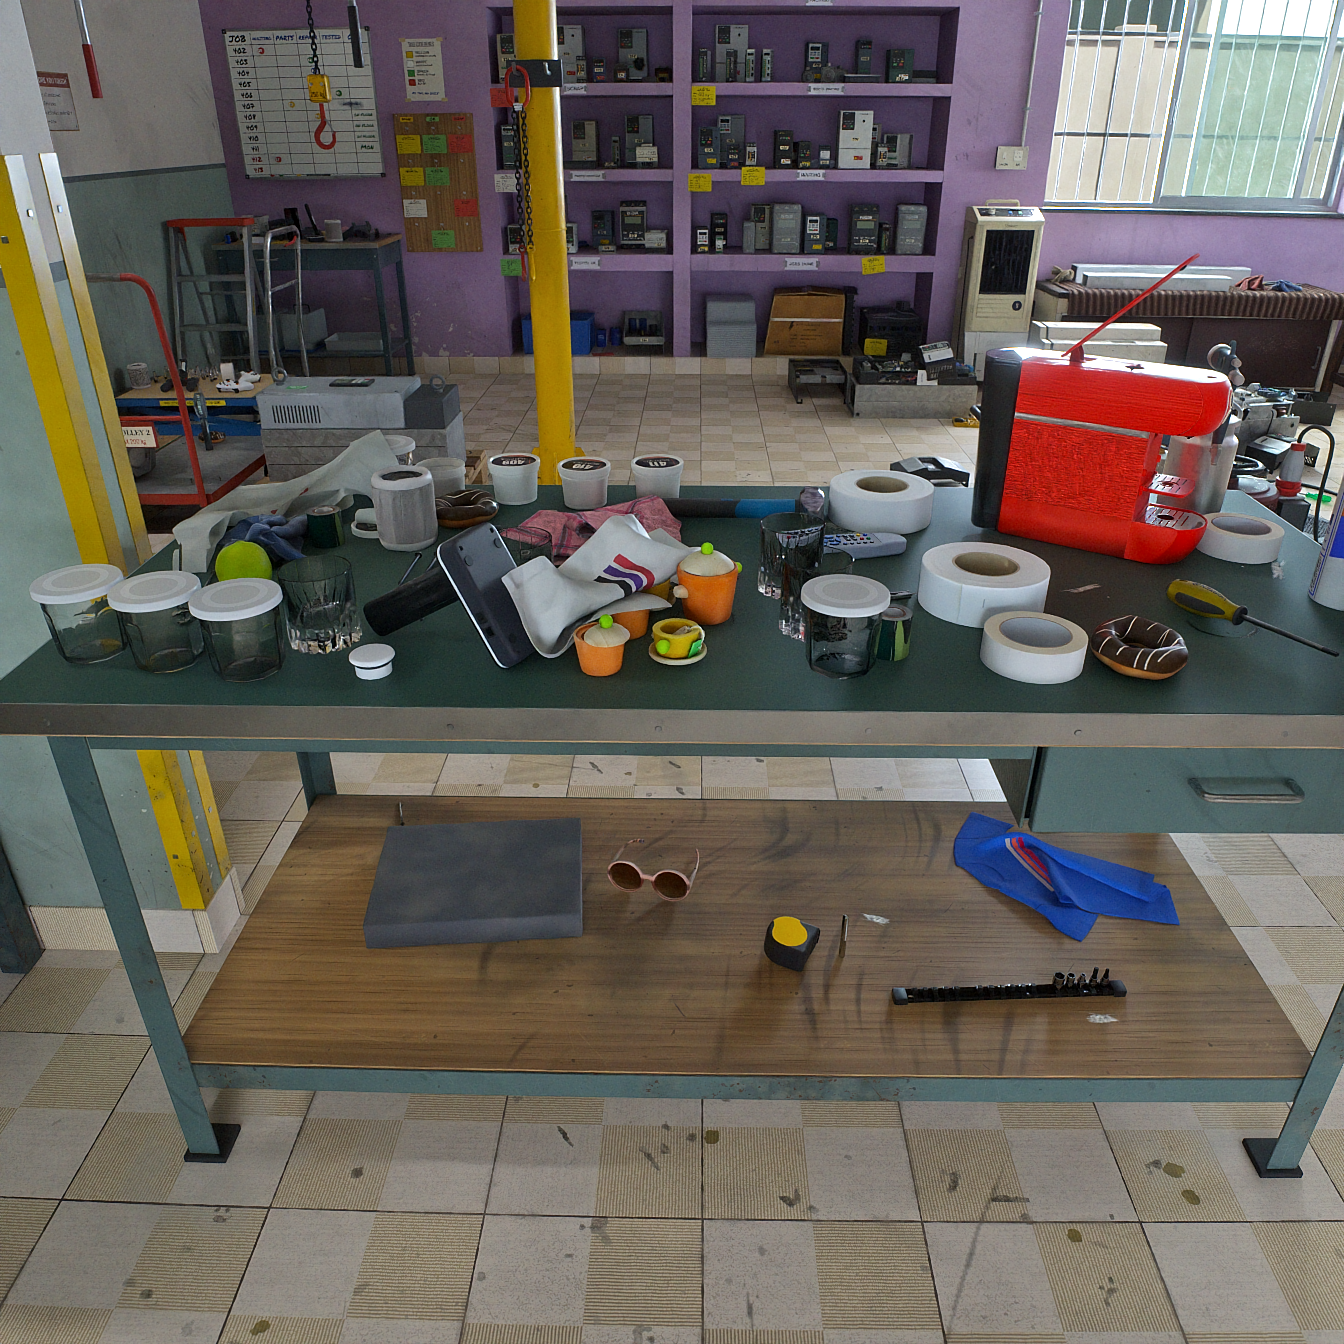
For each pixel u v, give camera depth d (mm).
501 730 1094
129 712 1093
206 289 5571
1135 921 1676
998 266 5576
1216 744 1085
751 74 5564
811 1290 1338
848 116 5633
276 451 3868
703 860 1820
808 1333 1288
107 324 4626
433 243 5919
